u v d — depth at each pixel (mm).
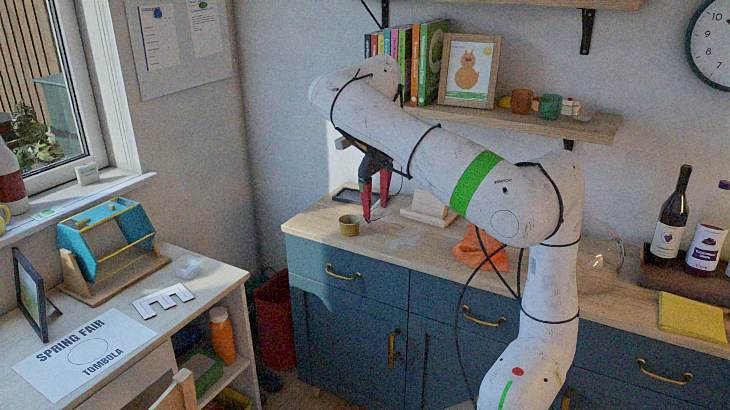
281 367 2208
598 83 1438
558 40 1447
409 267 1500
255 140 2201
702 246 1349
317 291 1749
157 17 1678
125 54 1624
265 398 2041
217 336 1671
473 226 1670
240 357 1772
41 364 1244
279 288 2313
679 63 1317
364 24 1734
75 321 1401
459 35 1473
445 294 1477
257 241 2447
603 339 1278
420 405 1712
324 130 1994
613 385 1314
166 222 1927
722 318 1218
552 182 844
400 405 1763
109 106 1728
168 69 1776
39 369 1228
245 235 2358
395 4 1651
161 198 1881
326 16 1795
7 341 1322
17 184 1471
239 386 1872
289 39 1912
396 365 1694
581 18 1395
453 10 1565
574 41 1427
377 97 962
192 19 1819
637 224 1533
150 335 1348
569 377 1373
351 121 968
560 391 1405
